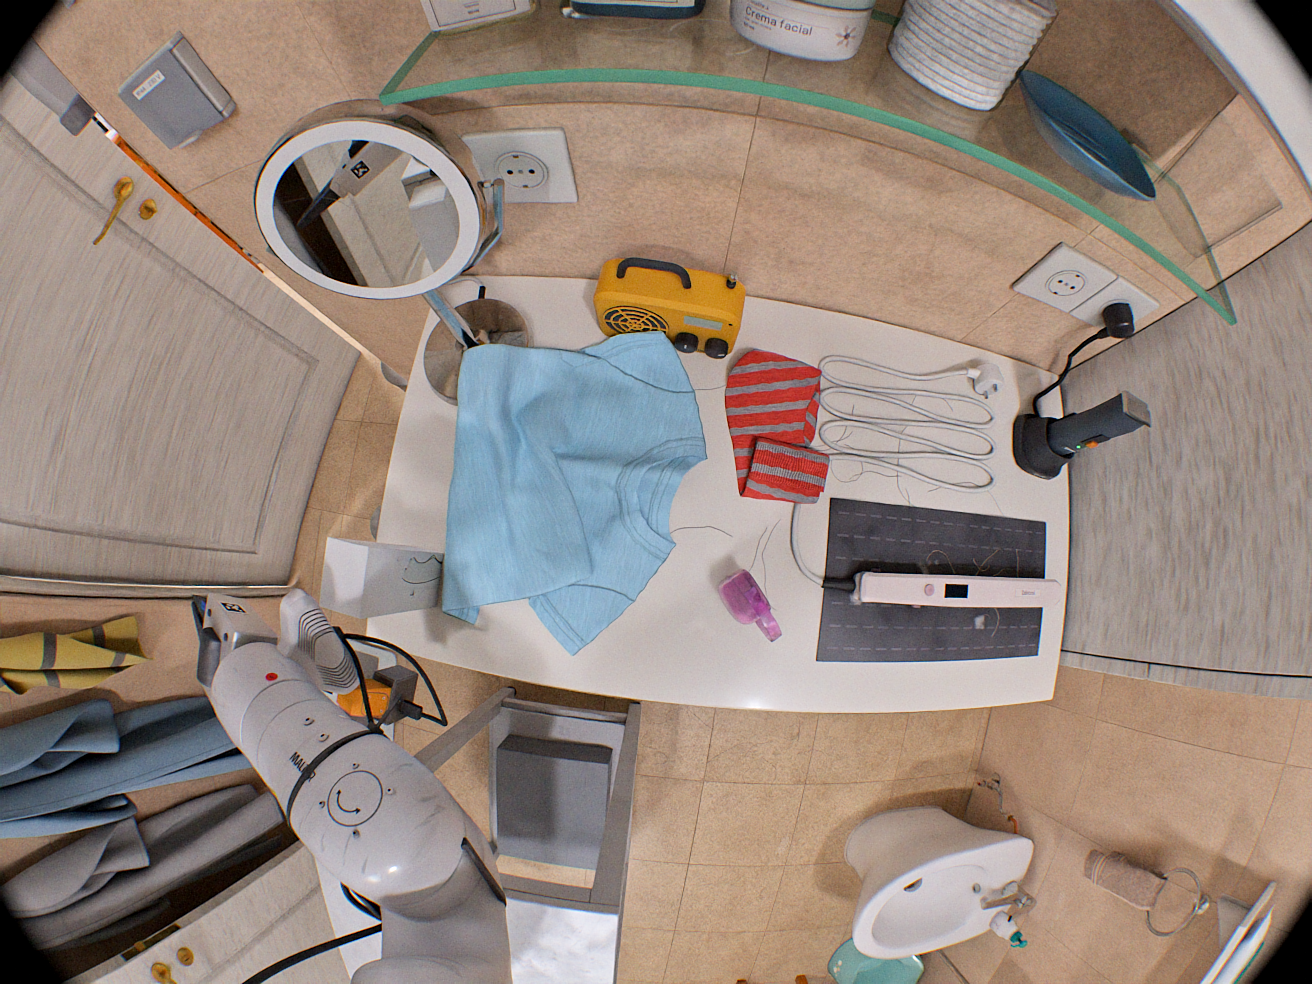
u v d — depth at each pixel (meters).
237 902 0.417
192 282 0.628
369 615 0.309
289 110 0.214
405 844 0.125
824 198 0.318
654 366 0.460
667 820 1.131
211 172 0.250
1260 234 0.105
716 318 0.390
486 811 1.130
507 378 0.430
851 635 0.423
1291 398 0.118
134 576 0.612
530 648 0.424
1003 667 0.416
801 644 0.424
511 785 0.918
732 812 1.134
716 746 1.168
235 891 0.434
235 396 0.870
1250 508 0.173
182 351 0.661
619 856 0.471
